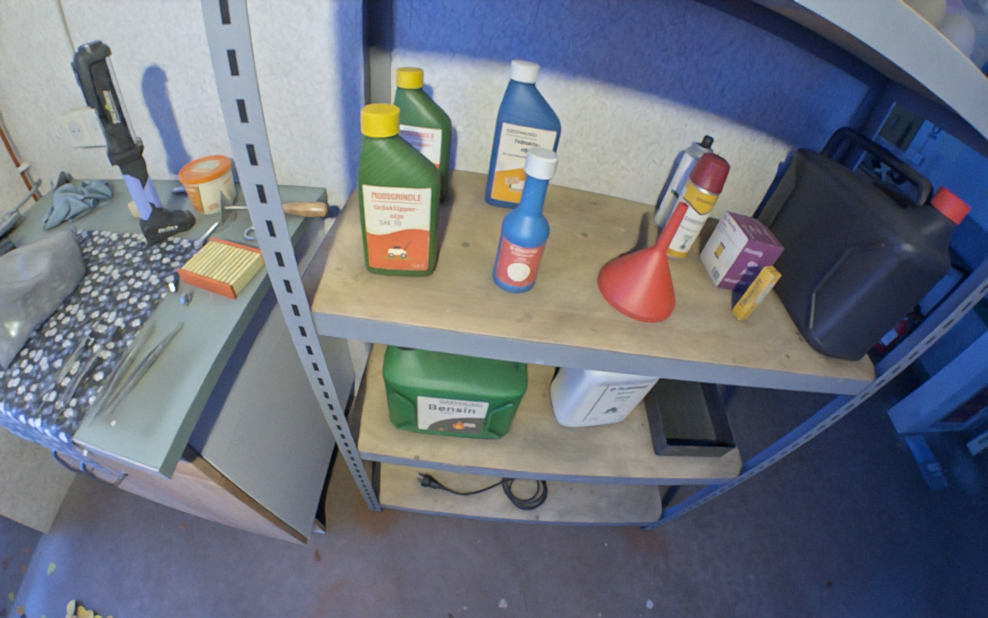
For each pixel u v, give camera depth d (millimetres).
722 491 827
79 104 556
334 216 789
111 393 371
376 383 829
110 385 374
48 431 316
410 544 1040
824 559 1054
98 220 590
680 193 587
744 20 436
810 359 471
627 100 573
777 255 495
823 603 938
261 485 617
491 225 573
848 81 464
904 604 885
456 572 1001
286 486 732
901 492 1249
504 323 441
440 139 512
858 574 999
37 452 773
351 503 1096
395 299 445
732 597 979
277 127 637
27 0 368
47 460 810
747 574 1031
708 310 510
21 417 312
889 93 437
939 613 824
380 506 1043
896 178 1925
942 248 318
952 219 291
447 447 751
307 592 896
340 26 507
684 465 776
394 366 636
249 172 285
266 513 640
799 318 509
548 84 568
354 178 719
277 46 525
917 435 1500
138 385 387
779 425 1479
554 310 466
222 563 893
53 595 659
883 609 887
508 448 766
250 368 562
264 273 547
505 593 974
